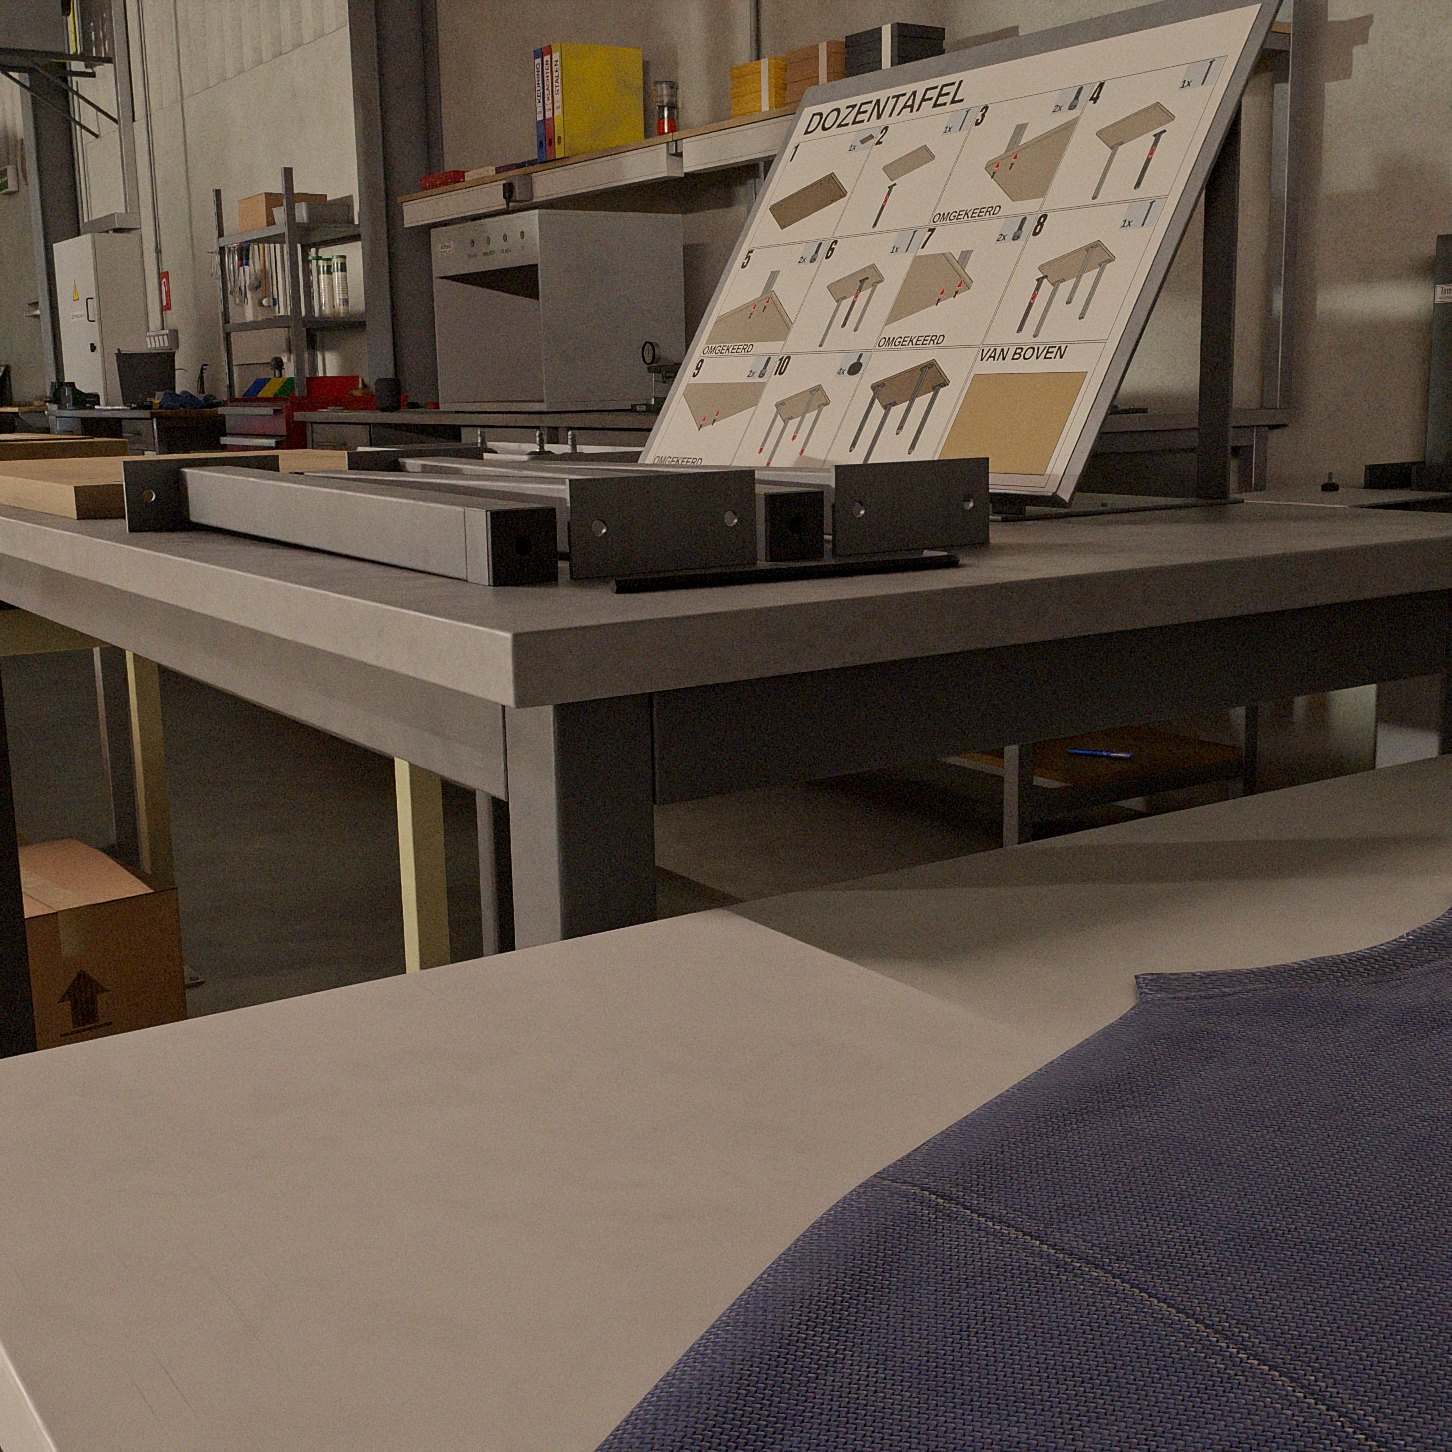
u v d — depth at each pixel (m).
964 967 0.549
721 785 0.661
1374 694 3.511
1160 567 0.730
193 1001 2.933
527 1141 0.429
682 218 5.338
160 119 9.265
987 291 1.058
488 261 4.888
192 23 8.688
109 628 1.089
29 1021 1.611
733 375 1.242
